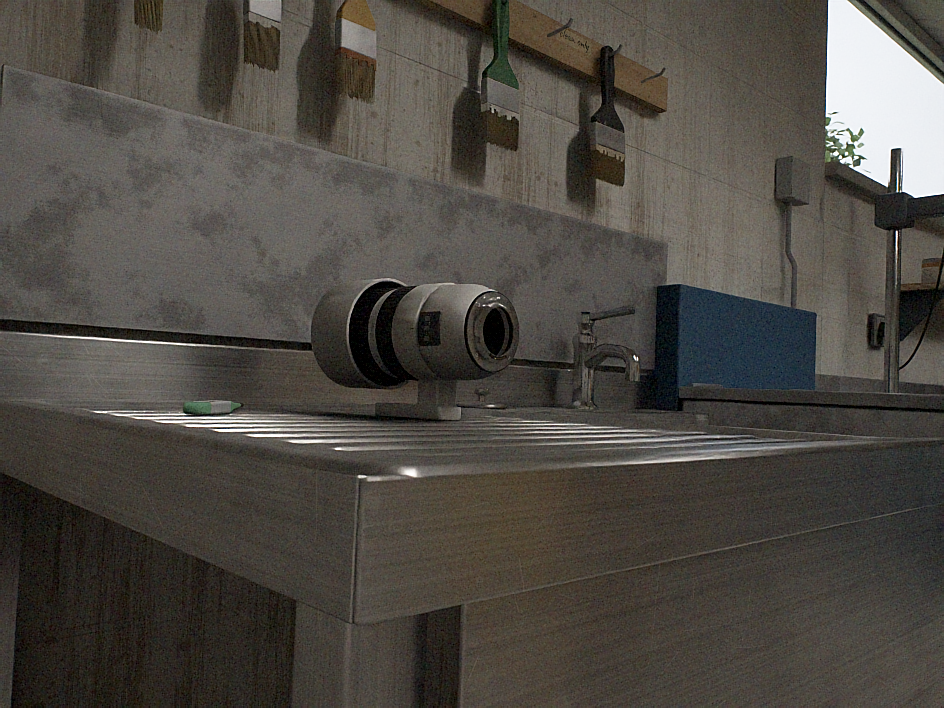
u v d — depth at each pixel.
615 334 1.332
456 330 0.660
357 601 0.244
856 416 1.152
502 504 0.285
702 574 0.386
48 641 0.754
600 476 0.323
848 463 0.489
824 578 0.479
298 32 0.937
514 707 0.297
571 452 0.355
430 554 0.262
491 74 1.079
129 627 0.805
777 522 0.426
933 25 2.676
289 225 0.915
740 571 0.411
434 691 1.078
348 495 0.250
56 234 0.748
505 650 0.294
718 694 0.396
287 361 0.907
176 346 0.819
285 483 0.278
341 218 0.963
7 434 0.556
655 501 0.349
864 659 0.520
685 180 1.499
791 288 1.736
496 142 1.084
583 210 1.294
